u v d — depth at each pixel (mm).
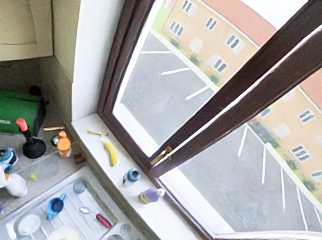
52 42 583
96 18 423
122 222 746
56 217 612
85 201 724
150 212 706
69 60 528
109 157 779
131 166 812
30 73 841
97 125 857
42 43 527
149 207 720
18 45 463
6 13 385
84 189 758
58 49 564
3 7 374
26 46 487
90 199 741
